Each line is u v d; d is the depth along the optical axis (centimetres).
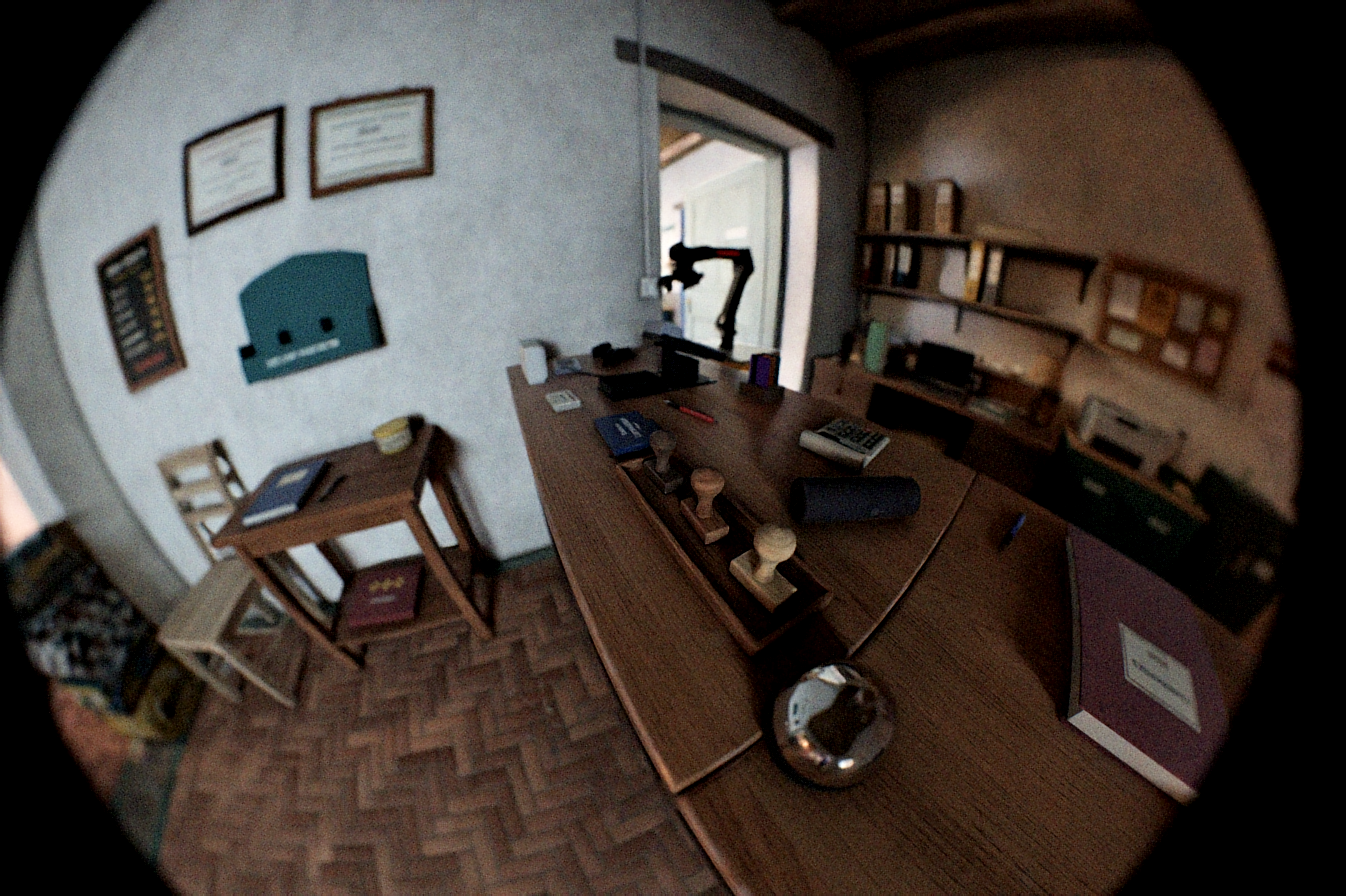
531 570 130.5
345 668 72.3
